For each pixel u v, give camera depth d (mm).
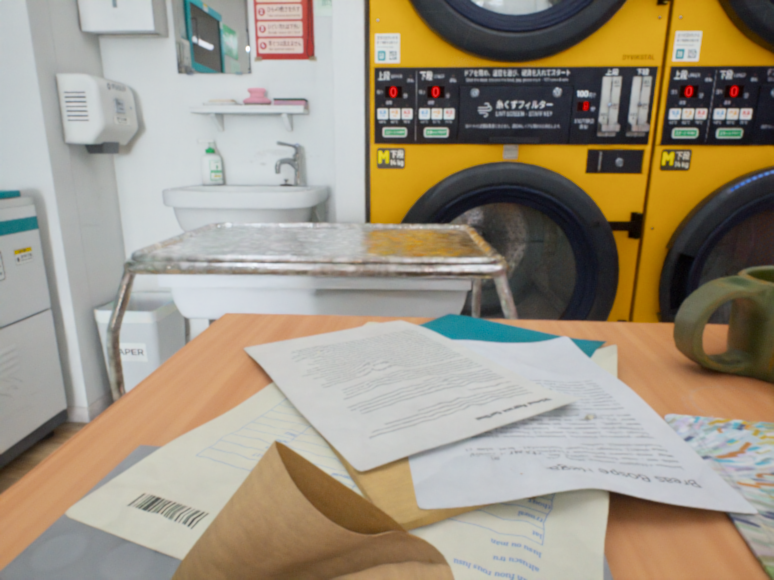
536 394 319
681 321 367
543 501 221
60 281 1712
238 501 133
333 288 813
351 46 1476
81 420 1836
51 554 193
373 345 403
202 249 891
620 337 440
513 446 259
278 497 127
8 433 1509
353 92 1507
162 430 288
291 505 125
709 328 465
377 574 126
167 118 1901
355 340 417
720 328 465
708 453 265
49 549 195
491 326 465
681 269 1571
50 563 189
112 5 1711
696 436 281
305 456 256
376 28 1465
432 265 791
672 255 1521
